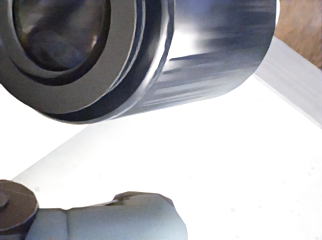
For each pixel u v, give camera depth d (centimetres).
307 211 32.8
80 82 20.5
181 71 21.5
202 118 35.0
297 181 33.7
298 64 37.5
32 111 29.1
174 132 34.3
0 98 27.1
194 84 22.8
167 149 33.7
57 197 31.6
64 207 31.3
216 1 22.0
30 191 12.2
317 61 167.8
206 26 21.6
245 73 25.3
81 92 20.5
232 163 33.7
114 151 33.3
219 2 22.1
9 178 30.9
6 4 21.5
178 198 32.3
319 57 167.1
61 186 31.9
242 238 31.6
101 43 20.2
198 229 31.6
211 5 21.7
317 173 34.1
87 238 11.8
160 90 21.4
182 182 32.8
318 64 169.6
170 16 20.1
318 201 33.2
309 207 33.0
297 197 33.2
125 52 19.7
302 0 139.6
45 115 22.1
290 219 32.5
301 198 33.2
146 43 20.2
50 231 11.7
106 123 34.1
